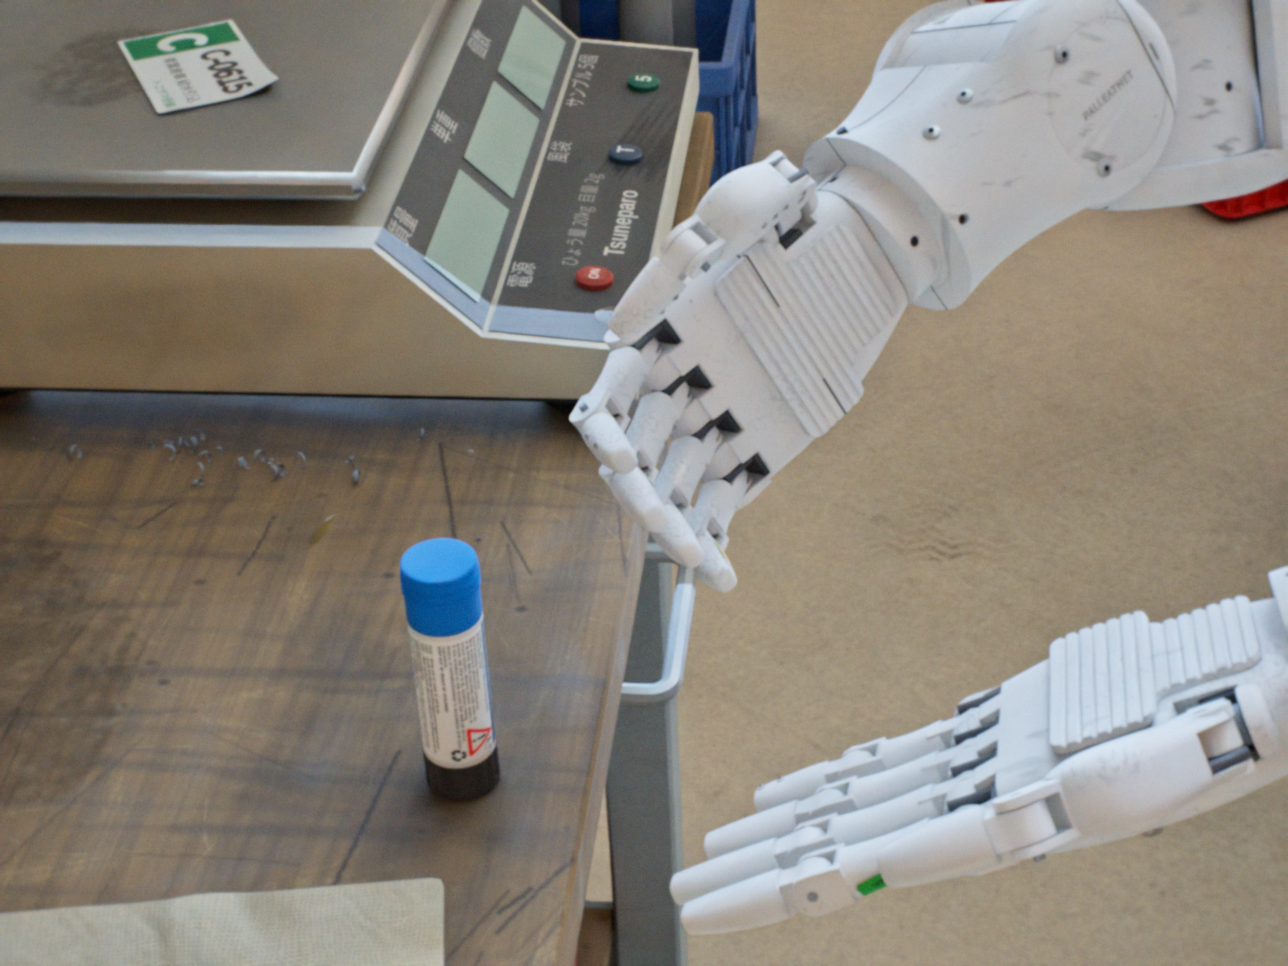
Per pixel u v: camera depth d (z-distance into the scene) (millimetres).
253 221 919
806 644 1998
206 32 1019
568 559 856
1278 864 1739
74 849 731
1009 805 494
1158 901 1711
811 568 2095
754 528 2154
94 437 946
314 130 927
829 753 1872
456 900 703
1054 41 748
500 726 774
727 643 2004
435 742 730
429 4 1041
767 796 630
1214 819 1785
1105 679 569
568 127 1082
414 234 924
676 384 736
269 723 781
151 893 712
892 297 768
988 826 496
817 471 2233
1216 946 1669
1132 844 1765
